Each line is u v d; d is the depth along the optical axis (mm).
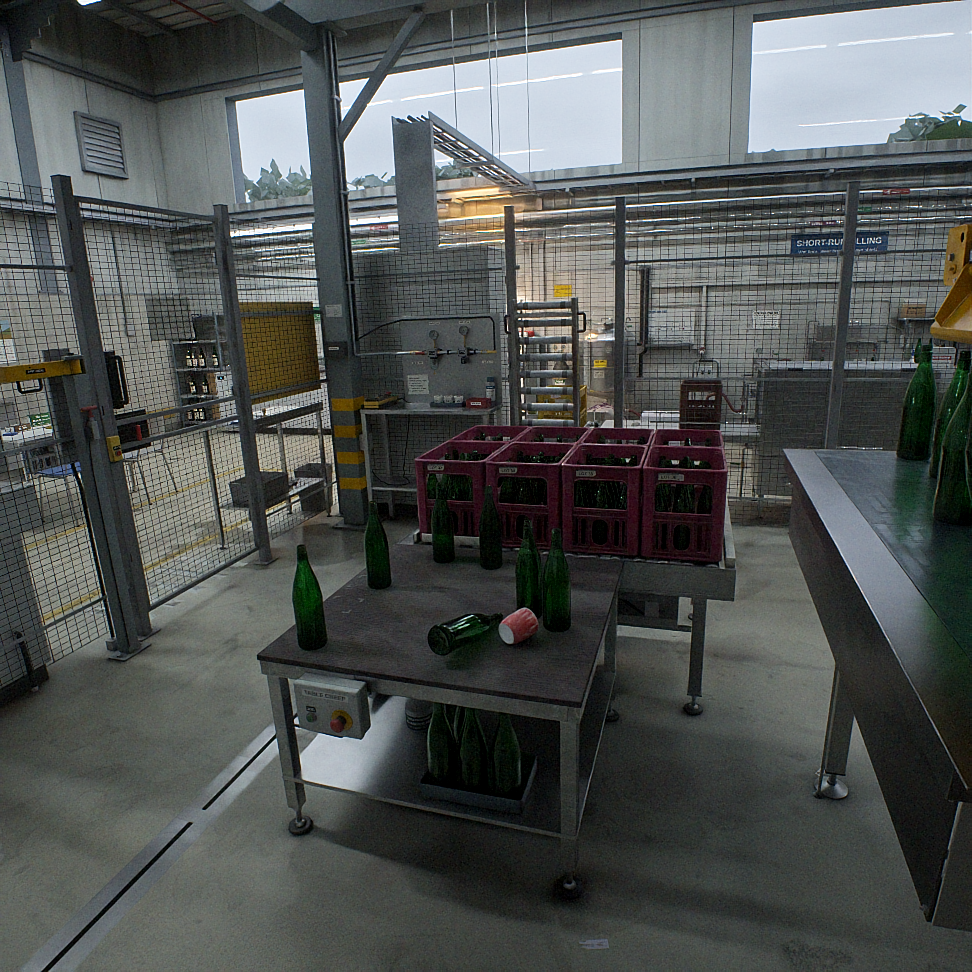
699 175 6948
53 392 2841
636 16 6994
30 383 7509
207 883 1851
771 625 3247
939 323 1284
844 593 1253
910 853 805
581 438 2948
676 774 2239
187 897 1804
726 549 2441
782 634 3153
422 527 2721
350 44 7990
